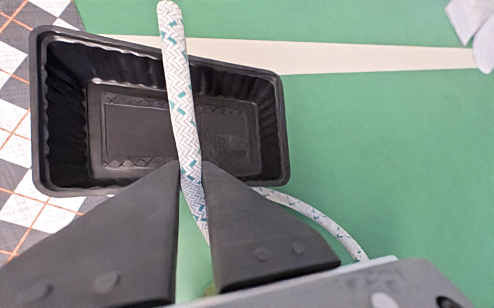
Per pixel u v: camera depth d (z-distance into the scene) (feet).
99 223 0.189
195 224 0.569
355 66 0.860
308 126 0.744
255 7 0.693
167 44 0.282
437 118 1.073
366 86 0.879
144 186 0.259
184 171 0.327
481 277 1.132
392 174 0.904
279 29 0.724
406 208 0.925
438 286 0.169
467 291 1.069
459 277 1.049
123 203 0.221
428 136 1.030
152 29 0.561
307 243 0.207
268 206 0.259
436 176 1.033
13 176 0.429
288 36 0.738
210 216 0.229
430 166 1.019
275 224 0.226
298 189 0.709
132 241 0.175
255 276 0.164
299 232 0.220
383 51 0.939
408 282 0.166
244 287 0.169
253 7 0.690
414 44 1.039
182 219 0.557
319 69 0.782
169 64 0.285
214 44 0.627
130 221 0.197
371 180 0.851
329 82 0.798
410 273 0.175
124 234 0.181
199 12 0.616
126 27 0.537
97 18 0.513
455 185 1.095
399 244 0.890
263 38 0.696
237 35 0.659
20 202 0.430
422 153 1.001
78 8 0.499
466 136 1.176
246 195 0.276
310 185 0.729
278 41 0.718
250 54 0.672
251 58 0.673
